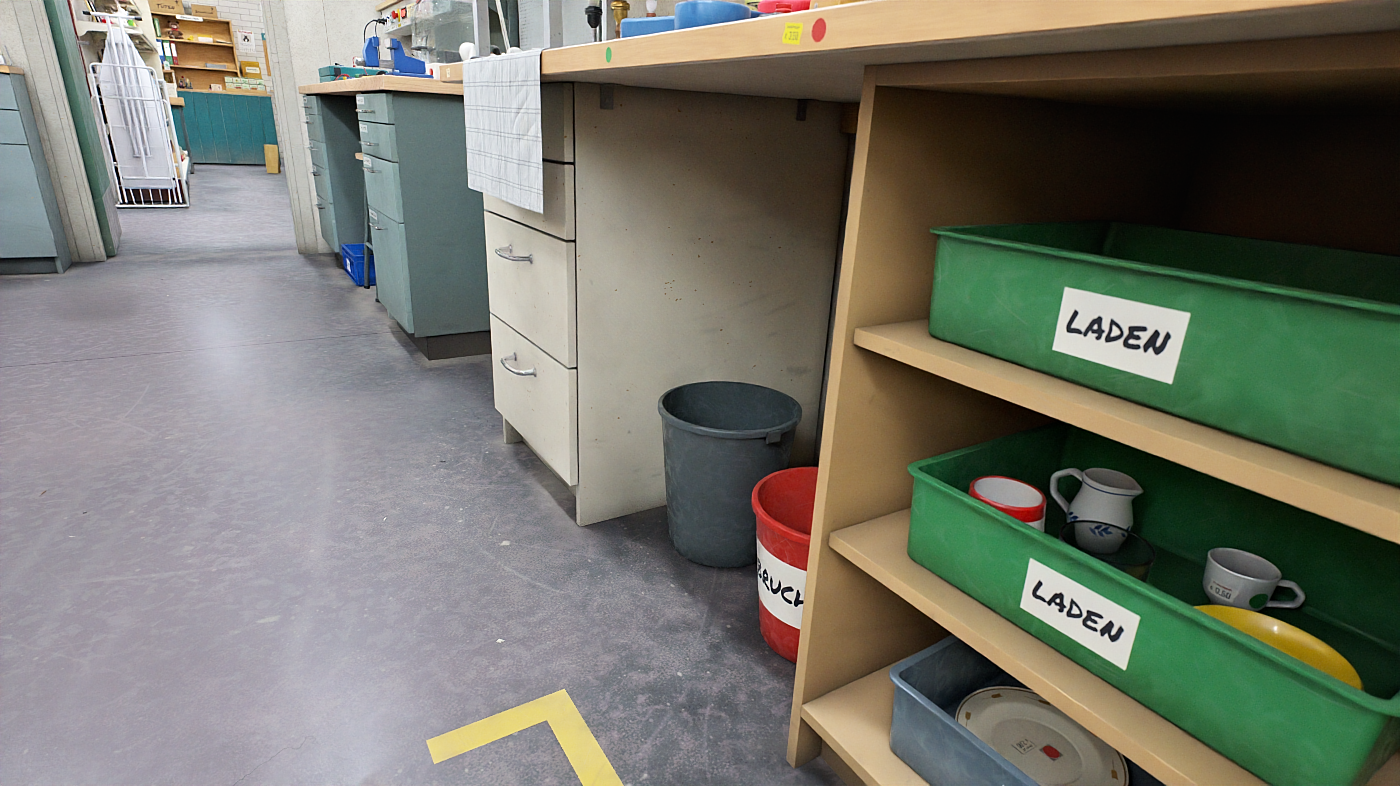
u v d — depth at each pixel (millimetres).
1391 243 886
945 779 824
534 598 1320
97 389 2170
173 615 1237
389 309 2734
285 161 4117
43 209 3405
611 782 961
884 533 879
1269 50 444
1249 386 522
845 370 803
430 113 2312
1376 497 453
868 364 820
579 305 1397
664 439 1423
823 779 982
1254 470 492
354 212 3814
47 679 1094
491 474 1770
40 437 1853
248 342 2663
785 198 1572
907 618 1026
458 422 2061
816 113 1545
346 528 1514
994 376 650
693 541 1432
